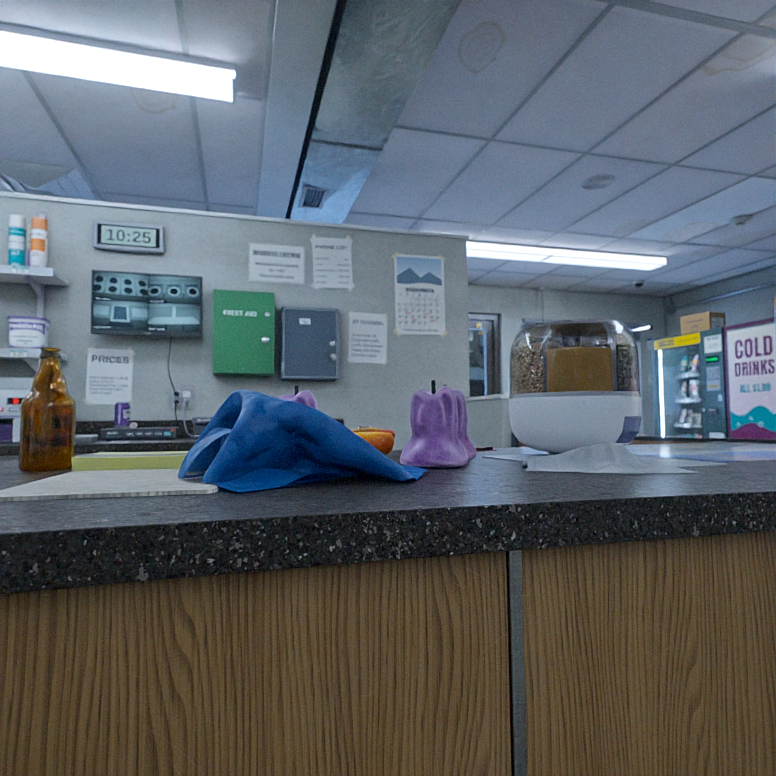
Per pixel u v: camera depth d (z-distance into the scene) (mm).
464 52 2293
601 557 506
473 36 2199
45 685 381
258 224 2909
